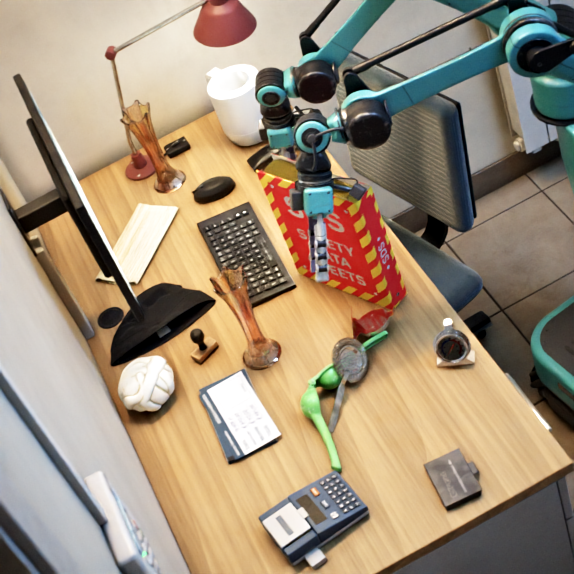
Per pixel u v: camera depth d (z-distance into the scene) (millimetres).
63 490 1397
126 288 2499
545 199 3782
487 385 2446
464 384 2464
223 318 2774
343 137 2307
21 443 1289
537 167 3882
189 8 2807
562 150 2782
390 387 2513
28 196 3251
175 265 2934
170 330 2792
